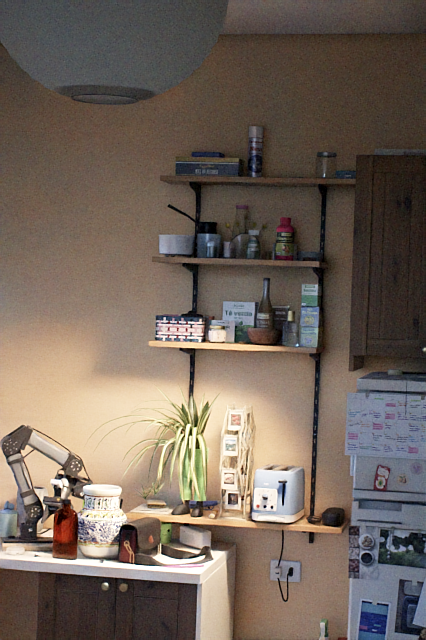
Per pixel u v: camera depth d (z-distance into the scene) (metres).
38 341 5.507
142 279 5.417
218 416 5.359
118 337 5.439
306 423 5.288
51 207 5.492
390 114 5.212
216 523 5.088
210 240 5.173
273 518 5.022
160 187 5.399
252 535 5.335
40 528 5.412
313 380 5.281
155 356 5.409
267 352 5.317
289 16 4.965
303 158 5.282
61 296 5.486
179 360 5.389
